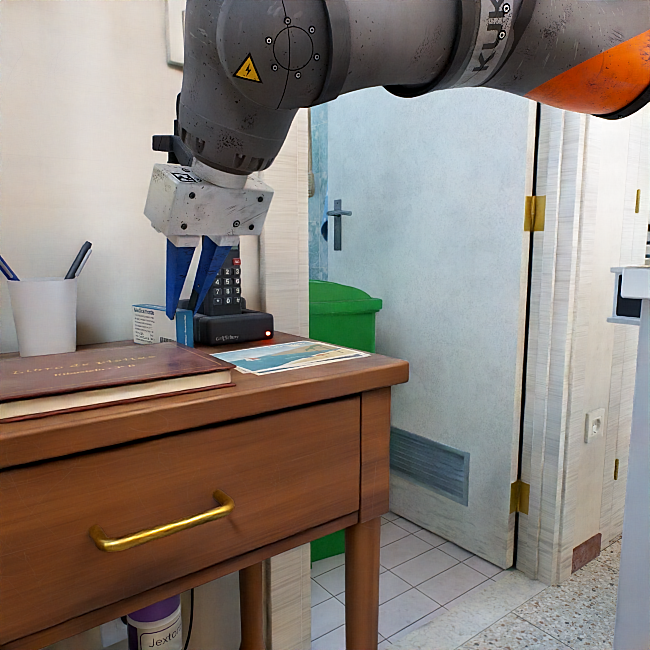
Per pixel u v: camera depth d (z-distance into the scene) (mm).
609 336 1545
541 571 1519
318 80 440
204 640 861
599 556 1645
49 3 634
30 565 386
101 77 677
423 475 1777
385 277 1824
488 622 1359
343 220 1959
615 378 1597
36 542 387
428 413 1734
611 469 1650
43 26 634
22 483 377
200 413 445
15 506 376
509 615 1385
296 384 500
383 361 584
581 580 1528
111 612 432
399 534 1772
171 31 710
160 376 443
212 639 869
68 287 601
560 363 1418
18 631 386
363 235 1887
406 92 565
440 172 1609
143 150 717
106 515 414
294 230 856
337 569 1582
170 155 595
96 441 398
